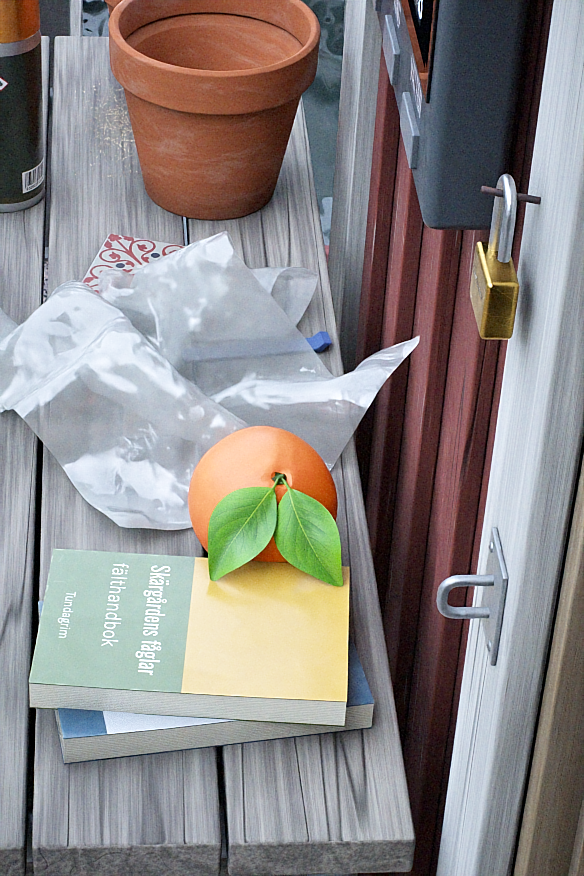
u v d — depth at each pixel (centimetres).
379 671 140.0
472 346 129.4
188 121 173.6
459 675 143.0
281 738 134.8
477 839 119.1
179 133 174.8
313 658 134.7
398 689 165.2
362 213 182.4
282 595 139.2
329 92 471.2
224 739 133.9
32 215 180.7
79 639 135.0
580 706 110.1
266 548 141.1
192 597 138.6
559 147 97.2
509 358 109.2
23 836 127.7
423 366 148.8
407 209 156.9
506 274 102.4
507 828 118.4
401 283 160.7
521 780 116.2
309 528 139.6
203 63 185.4
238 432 144.4
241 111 172.2
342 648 135.6
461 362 133.3
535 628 109.5
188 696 132.1
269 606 138.3
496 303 102.3
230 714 132.9
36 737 134.0
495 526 113.2
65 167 186.9
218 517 139.5
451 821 127.6
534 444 103.0
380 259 177.0
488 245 104.1
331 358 166.8
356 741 135.0
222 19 184.3
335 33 492.9
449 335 145.6
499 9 113.1
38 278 173.4
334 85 473.8
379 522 174.4
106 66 201.4
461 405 133.3
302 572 141.1
